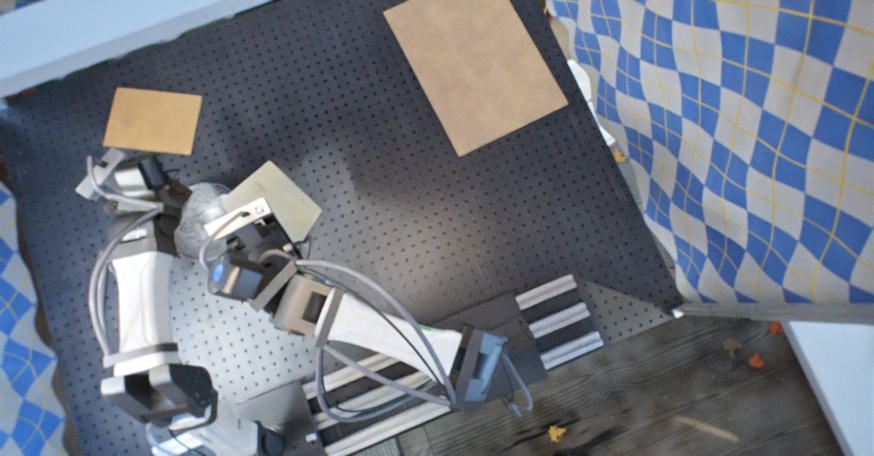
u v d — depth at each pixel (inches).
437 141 47.25
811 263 28.63
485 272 45.09
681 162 37.95
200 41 49.00
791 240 30.04
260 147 47.21
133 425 42.74
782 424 71.82
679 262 44.32
